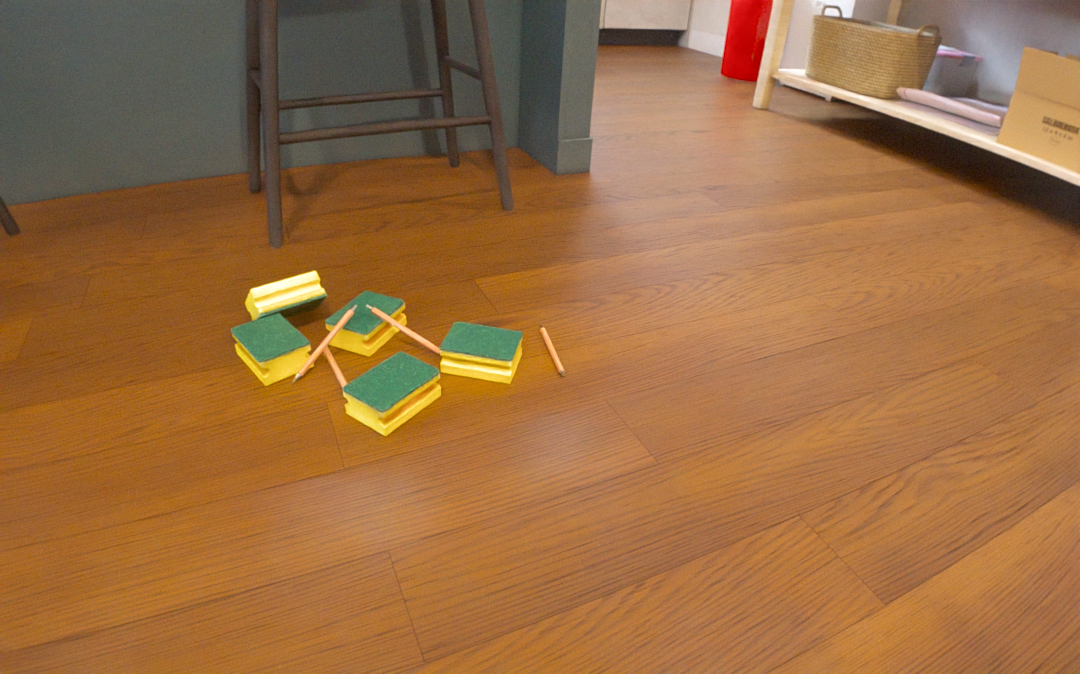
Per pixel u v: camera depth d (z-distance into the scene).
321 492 0.657
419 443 0.728
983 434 0.790
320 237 1.190
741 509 0.668
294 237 1.185
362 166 1.553
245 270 1.064
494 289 1.052
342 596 0.554
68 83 1.212
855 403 0.835
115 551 0.571
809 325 1.005
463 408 0.786
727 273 1.149
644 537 0.630
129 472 0.659
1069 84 1.401
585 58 1.436
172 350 0.856
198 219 1.240
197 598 0.539
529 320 0.973
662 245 1.239
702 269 1.157
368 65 1.472
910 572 0.602
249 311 0.908
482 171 1.564
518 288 1.059
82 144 1.287
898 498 0.688
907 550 0.625
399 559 0.592
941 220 1.472
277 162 1.079
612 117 2.113
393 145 1.604
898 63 1.932
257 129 1.282
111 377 0.796
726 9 3.426
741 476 0.710
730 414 0.803
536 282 1.080
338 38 1.410
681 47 3.772
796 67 2.759
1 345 0.840
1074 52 1.898
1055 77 1.427
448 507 0.650
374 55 1.465
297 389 0.800
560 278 1.098
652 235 1.279
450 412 0.778
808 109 2.455
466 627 0.537
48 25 1.137
